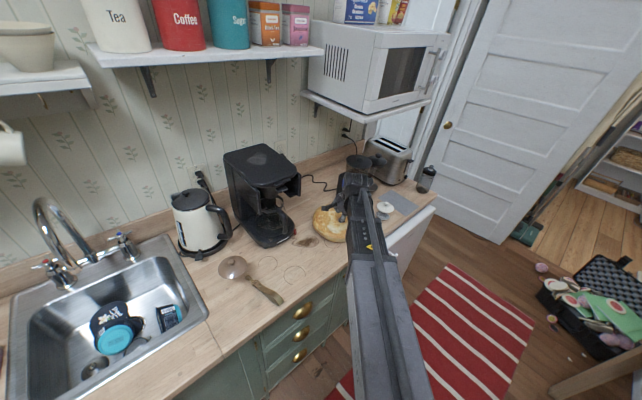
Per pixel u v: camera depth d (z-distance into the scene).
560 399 1.396
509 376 1.492
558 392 1.390
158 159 0.880
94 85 0.675
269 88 1.026
